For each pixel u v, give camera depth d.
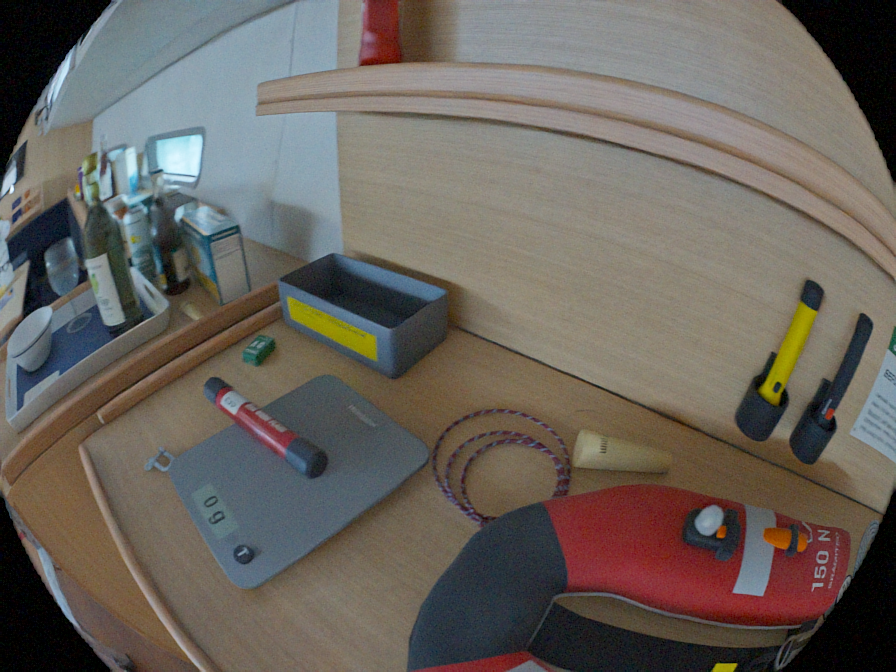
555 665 0.220
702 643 0.211
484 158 0.441
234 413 0.371
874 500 0.234
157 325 0.529
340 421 0.403
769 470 0.357
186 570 0.260
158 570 0.251
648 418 0.439
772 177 0.176
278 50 0.660
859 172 0.180
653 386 0.439
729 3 0.189
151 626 0.512
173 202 0.650
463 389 0.477
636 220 0.373
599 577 0.247
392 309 0.591
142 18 0.394
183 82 0.946
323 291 0.621
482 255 0.505
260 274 0.705
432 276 0.569
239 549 0.272
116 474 0.324
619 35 0.287
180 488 0.312
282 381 0.474
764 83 0.220
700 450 0.394
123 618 0.441
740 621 0.193
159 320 0.529
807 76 0.175
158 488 0.325
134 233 0.642
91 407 0.383
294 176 0.721
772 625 0.177
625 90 0.211
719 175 0.299
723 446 0.396
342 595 0.271
